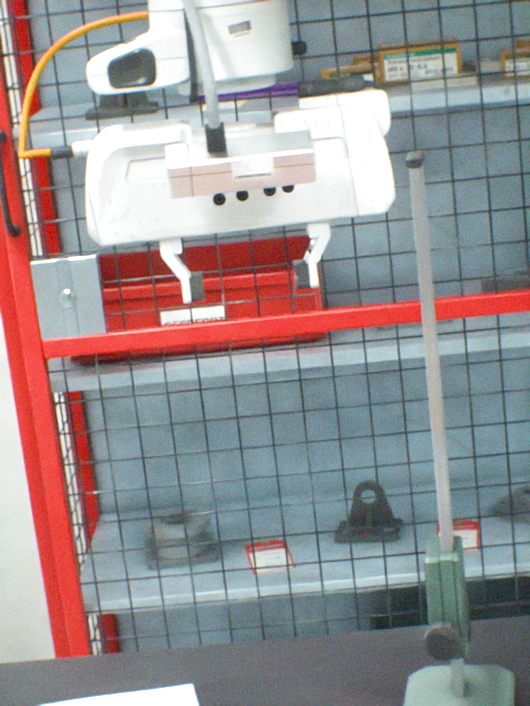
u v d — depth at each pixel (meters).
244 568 2.502
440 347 2.452
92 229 1.039
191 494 2.972
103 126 2.386
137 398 2.924
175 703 1.371
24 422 2.459
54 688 1.431
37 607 3.057
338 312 2.373
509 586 3.011
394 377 2.905
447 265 2.848
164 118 2.402
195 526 2.683
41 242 2.743
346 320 2.376
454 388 2.909
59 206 2.832
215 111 0.954
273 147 0.975
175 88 2.773
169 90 2.774
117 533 2.870
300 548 2.708
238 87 1.010
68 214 2.835
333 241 2.840
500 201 2.815
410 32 2.740
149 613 3.038
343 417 2.927
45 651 3.081
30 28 2.749
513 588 3.012
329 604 3.027
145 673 1.442
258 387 2.915
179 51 0.994
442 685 1.285
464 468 2.949
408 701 1.266
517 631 1.444
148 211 1.039
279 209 1.045
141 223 1.041
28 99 1.055
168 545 2.494
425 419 2.925
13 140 2.328
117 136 1.018
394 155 2.797
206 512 2.478
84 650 2.528
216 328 2.383
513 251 2.839
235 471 2.959
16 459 2.977
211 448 2.947
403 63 2.490
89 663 1.475
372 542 2.699
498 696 1.257
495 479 2.932
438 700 1.261
